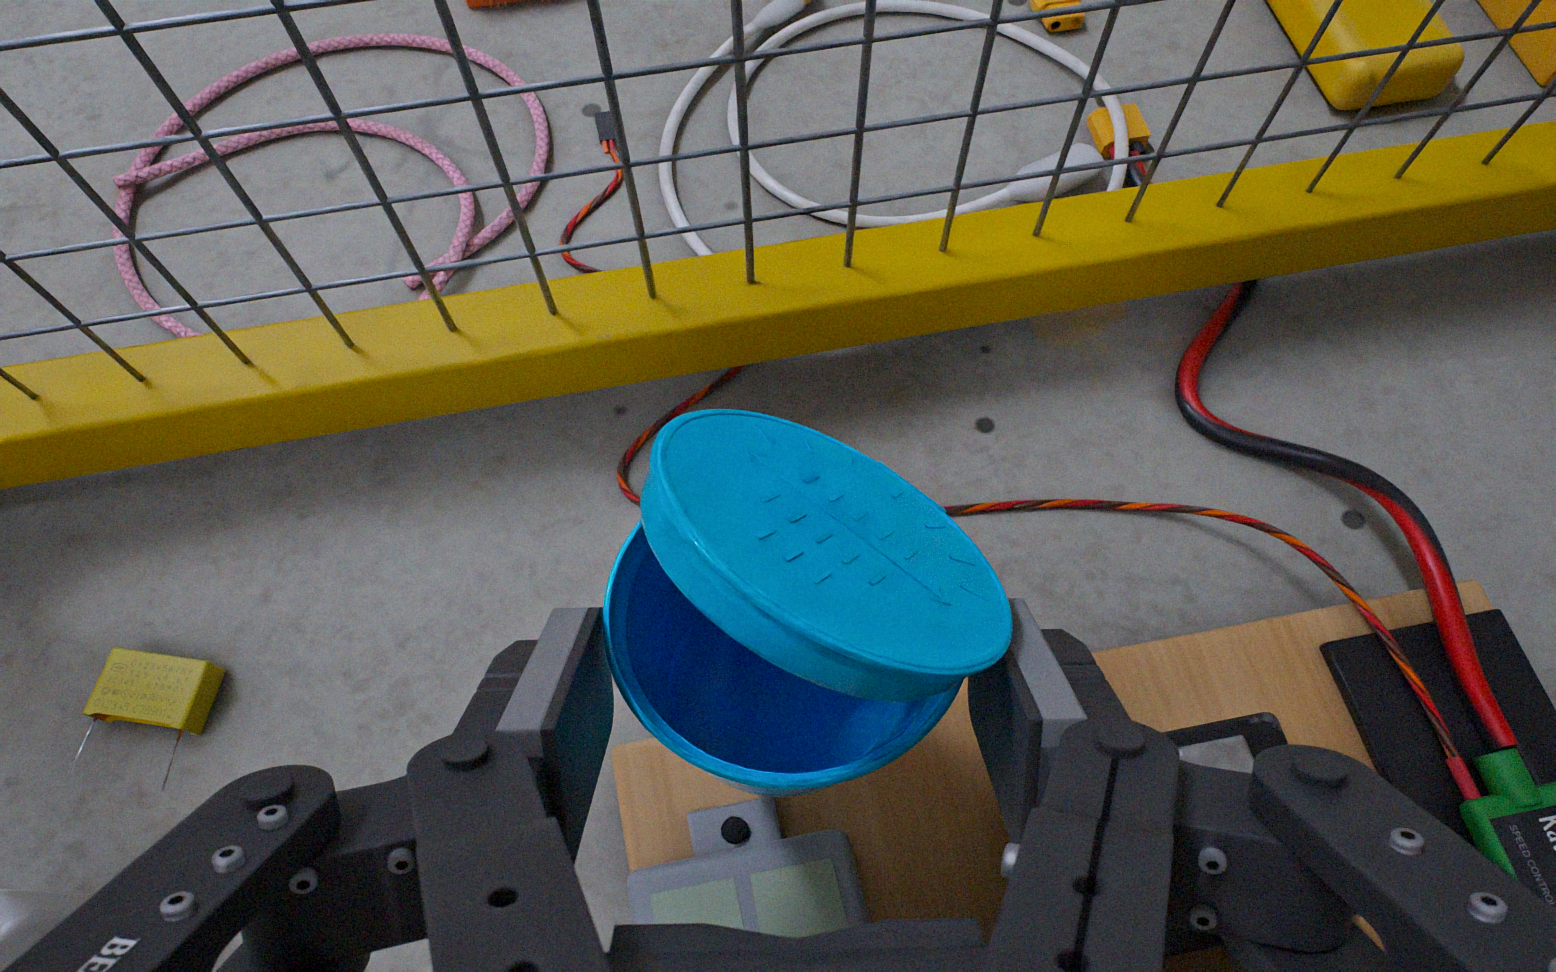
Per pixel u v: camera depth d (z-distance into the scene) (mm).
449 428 314
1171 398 317
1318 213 290
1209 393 317
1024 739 123
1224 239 287
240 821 104
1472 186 293
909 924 91
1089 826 93
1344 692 253
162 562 296
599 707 150
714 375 321
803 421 314
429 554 297
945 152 358
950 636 126
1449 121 363
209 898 94
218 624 288
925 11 384
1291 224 288
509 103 369
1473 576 292
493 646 285
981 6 388
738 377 321
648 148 360
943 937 90
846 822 243
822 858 215
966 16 381
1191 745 186
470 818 104
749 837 239
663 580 180
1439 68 349
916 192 260
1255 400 316
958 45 380
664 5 390
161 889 95
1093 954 78
